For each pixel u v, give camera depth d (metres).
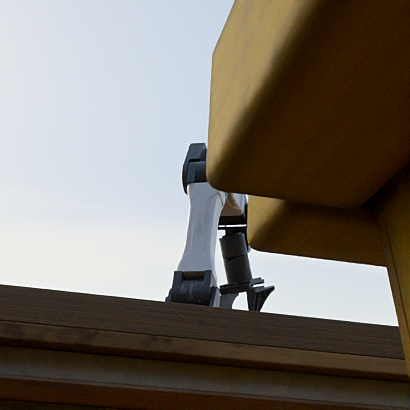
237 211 1.593
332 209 0.223
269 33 0.160
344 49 0.146
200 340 1.044
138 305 1.042
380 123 0.171
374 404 1.112
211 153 0.206
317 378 1.107
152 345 1.026
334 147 0.183
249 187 0.207
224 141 0.192
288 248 0.251
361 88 0.158
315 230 0.235
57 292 1.023
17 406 1.512
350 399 1.107
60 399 1.479
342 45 0.144
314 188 0.206
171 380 1.057
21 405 1.515
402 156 0.186
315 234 0.238
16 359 1.019
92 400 1.472
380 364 1.092
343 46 0.145
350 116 0.169
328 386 1.106
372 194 0.209
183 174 1.397
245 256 1.634
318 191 0.208
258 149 0.186
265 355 1.057
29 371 1.017
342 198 0.211
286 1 0.150
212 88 0.218
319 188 0.206
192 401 1.424
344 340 1.093
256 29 0.172
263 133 0.178
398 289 0.210
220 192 1.367
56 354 1.034
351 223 0.228
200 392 1.073
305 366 1.067
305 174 0.198
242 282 1.607
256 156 0.190
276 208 0.227
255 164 0.194
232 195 1.543
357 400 1.109
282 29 0.150
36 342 0.999
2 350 1.019
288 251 0.254
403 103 0.163
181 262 1.278
